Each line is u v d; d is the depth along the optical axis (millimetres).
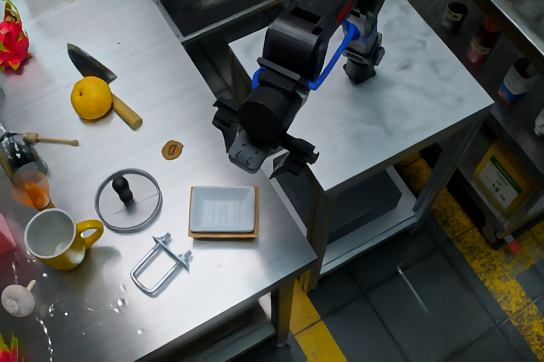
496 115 1549
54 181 1124
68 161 1143
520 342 1758
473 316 1797
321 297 1832
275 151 2064
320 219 1291
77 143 1153
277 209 1093
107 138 1165
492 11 1330
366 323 1794
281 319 1449
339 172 1180
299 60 721
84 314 1009
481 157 1851
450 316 1799
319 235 1385
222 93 2175
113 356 977
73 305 1017
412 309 1810
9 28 1171
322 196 1192
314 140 1213
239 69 1345
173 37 1276
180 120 1181
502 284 1840
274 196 1105
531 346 1752
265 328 1573
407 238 1914
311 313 1810
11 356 919
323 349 1761
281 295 1248
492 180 1715
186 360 1492
